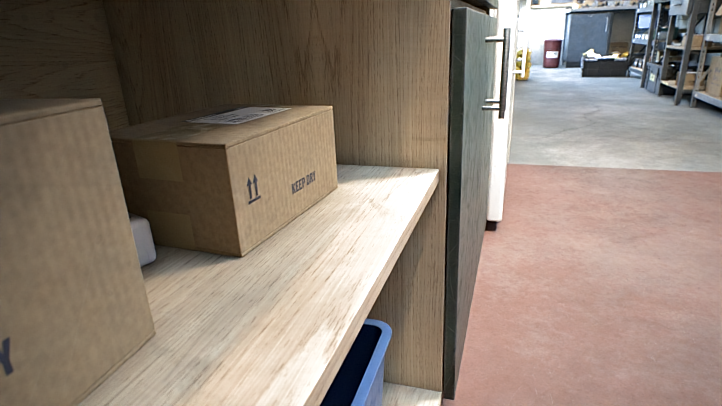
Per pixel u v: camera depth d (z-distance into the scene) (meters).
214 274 0.377
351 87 0.637
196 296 0.346
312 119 0.498
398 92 0.621
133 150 0.405
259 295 0.344
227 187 0.382
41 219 0.220
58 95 0.644
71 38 0.657
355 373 0.644
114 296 0.266
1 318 0.204
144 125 0.462
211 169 0.381
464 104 0.609
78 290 0.242
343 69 0.631
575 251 1.470
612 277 1.311
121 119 0.750
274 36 0.643
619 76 6.102
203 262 0.398
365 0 0.592
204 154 0.379
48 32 0.624
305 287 0.353
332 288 0.350
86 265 0.246
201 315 0.322
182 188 0.400
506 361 0.998
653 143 2.734
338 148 0.673
